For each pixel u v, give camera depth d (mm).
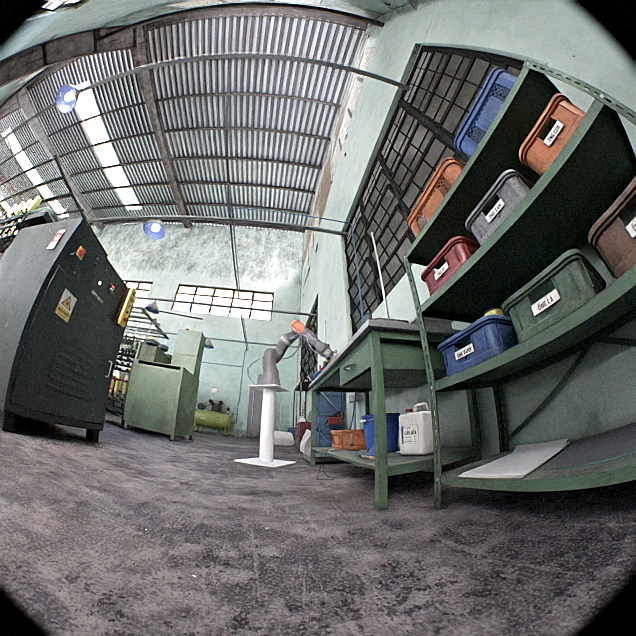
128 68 2873
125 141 5683
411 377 1199
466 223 675
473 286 809
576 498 217
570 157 247
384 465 777
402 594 190
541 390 644
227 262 10576
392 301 2173
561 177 311
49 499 207
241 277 10335
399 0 971
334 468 1782
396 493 884
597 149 172
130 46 1884
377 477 762
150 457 1237
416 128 1737
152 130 5631
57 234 775
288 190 9222
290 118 6084
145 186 8305
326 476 1434
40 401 611
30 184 5110
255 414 7423
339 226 4547
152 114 4656
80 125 4025
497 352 549
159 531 353
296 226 3657
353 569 304
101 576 102
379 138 2647
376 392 915
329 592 225
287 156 7651
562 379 538
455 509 536
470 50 714
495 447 813
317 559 356
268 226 11767
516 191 448
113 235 10077
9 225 643
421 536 411
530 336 429
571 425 452
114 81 3095
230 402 7844
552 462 331
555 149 269
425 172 3899
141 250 9982
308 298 7966
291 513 685
